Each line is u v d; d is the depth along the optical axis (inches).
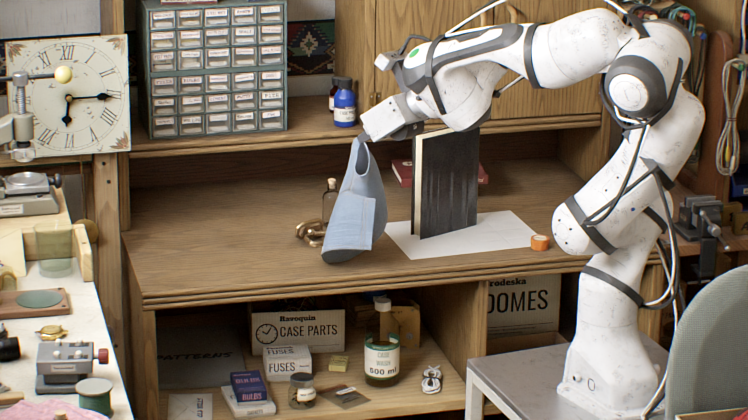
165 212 148.82
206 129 145.76
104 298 139.70
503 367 132.28
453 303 147.77
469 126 125.67
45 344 96.66
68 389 95.14
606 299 125.03
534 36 119.50
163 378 144.88
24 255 113.12
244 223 146.62
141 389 138.44
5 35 148.40
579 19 117.37
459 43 122.51
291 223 146.77
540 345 153.92
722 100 150.18
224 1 142.48
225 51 142.70
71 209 155.06
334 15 155.40
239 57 146.17
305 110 151.80
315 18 155.05
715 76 150.99
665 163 118.45
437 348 152.50
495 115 149.56
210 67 143.23
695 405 108.62
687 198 146.20
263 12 142.48
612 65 114.96
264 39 144.58
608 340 125.84
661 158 118.18
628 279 124.97
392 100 129.60
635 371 124.96
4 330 102.22
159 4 141.41
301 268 137.54
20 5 147.88
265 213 148.91
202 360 148.31
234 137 144.63
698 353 107.74
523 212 149.94
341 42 152.41
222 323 156.83
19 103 114.30
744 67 146.82
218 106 145.62
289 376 145.86
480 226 146.61
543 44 118.75
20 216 115.03
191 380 144.64
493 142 161.80
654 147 117.88
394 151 159.59
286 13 142.98
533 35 119.58
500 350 152.82
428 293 155.08
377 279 137.11
